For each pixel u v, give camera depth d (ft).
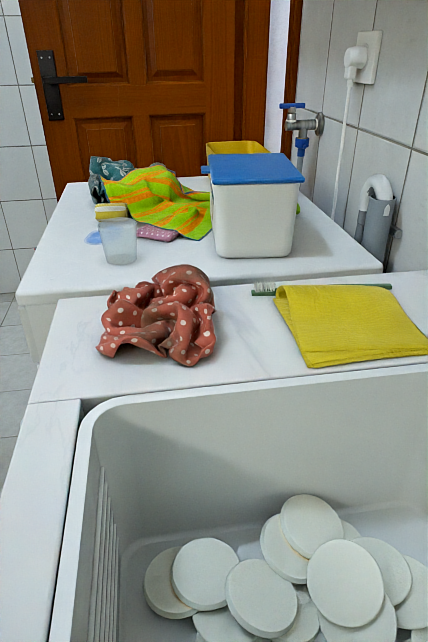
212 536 1.756
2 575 0.927
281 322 1.753
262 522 1.798
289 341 1.641
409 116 2.312
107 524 1.368
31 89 6.420
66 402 1.374
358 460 1.693
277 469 1.649
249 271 2.223
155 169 3.278
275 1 6.306
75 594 0.908
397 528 1.776
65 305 1.887
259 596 1.446
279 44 6.590
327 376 1.477
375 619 1.397
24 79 6.344
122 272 2.229
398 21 2.334
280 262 2.310
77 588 0.930
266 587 1.479
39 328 2.177
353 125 2.927
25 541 0.990
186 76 6.258
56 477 1.136
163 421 1.440
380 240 2.491
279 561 1.542
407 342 1.593
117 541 1.550
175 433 1.476
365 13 2.654
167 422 1.445
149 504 1.644
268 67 6.727
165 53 6.020
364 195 2.564
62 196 3.365
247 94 6.624
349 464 1.697
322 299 1.769
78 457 1.198
